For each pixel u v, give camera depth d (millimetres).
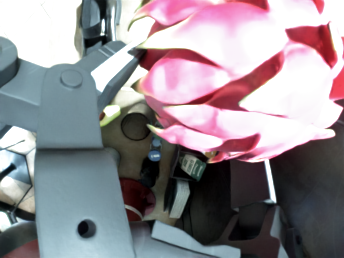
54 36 358
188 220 553
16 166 1580
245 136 54
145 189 533
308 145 177
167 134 67
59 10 333
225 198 353
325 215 130
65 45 369
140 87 58
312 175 161
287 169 203
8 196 1849
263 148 54
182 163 464
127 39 367
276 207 62
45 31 1072
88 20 319
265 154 63
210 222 389
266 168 76
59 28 351
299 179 178
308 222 147
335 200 125
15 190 1781
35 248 201
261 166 78
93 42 346
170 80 51
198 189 539
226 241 61
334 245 110
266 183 70
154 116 444
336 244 108
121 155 494
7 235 199
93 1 301
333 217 121
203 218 437
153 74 53
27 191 1624
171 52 50
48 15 1026
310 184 160
